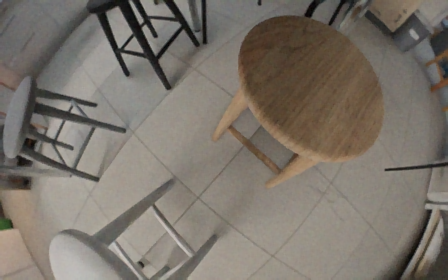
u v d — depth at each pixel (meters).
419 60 0.787
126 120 0.648
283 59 0.196
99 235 0.201
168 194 0.601
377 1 0.577
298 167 0.303
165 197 0.599
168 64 0.691
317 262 0.549
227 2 0.772
